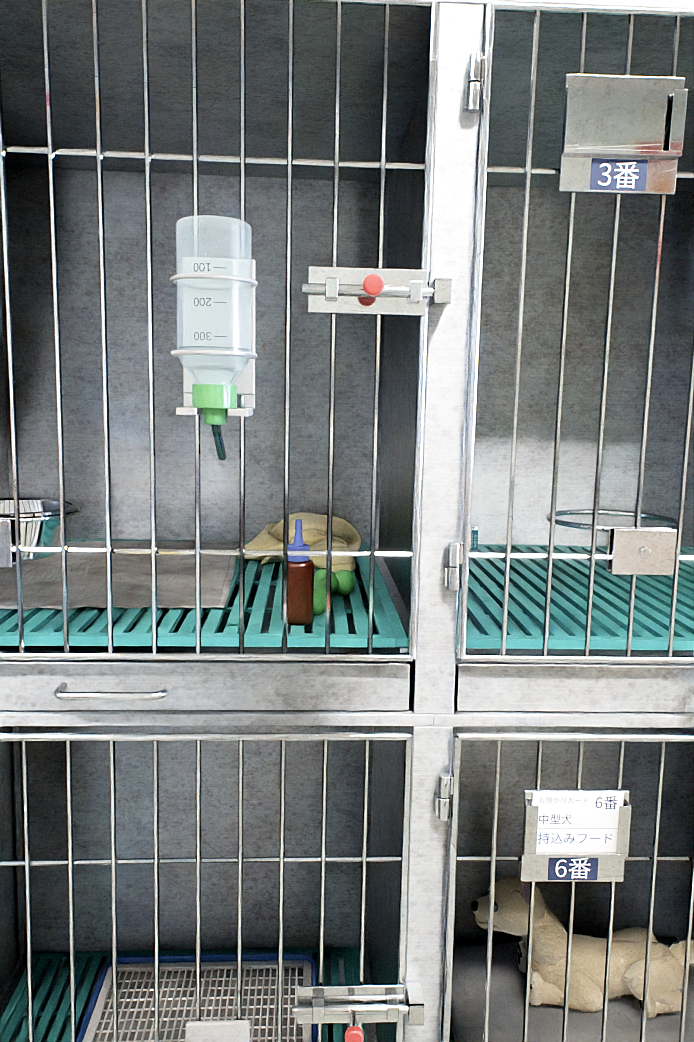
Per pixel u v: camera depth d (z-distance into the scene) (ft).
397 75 2.951
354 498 4.615
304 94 3.154
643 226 4.480
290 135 2.398
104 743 4.748
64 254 4.352
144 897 4.896
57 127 3.631
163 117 3.457
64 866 4.843
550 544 2.613
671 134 2.417
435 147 2.465
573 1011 4.196
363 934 2.775
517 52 2.742
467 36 2.425
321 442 4.561
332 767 4.839
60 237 4.339
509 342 4.534
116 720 2.670
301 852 4.906
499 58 2.791
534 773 4.907
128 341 4.432
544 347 4.547
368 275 2.309
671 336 4.574
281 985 2.787
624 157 2.444
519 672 2.732
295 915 4.961
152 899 4.900
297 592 2.896
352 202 4.386
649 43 2.662
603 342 4.559
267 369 4.489
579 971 4.178
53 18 2.585
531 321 4.523
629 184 2.454
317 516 4.087
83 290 4.383
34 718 2.655
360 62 2.846
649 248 4.499
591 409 4.610
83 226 4.337
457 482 2.613
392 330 4.055
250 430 4.532
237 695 2.695
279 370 4.493
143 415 4.492
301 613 2.910
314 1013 2.739
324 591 3.060
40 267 4.356
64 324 4.403
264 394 4.508
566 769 4.914
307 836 4.893
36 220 4.321
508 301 4.501
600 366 4.578
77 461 4.510
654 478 4.685
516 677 2.734
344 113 3.350
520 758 4.889
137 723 2.675
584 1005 4.151
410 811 2.724
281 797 2.691
